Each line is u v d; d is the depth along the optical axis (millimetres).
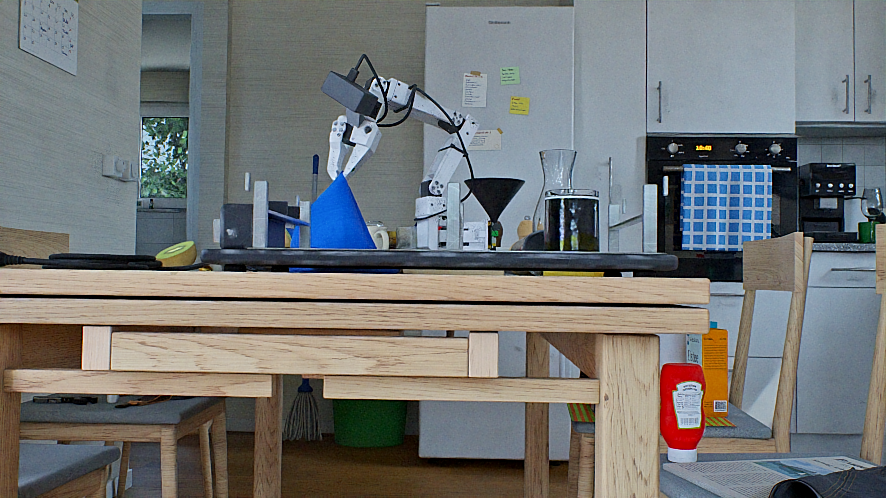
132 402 1756
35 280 826
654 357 840
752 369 3232
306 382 3701
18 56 2131
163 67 6392
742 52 3283
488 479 3012
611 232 1067
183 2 3968
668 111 3285
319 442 3643
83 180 2491
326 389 871
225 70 3888
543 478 2082
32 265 1962
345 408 3571
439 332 3193
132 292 822
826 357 3223
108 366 832
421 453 3177
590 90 3299
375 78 1233
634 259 830
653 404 838
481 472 3120
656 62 3294
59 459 1240
